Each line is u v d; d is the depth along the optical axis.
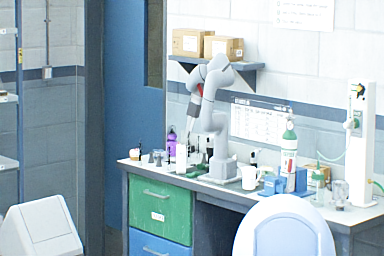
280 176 4.440
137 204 5.055
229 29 5.167
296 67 4.826
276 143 4.968
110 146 6.313
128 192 5.140
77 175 6.386
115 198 6.321
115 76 6.206
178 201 4.799
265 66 4.988
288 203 3.600
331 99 4.671
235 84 5.168
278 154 4.933
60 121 6.223
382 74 4.429
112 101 6.254
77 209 6.431
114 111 6.247
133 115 6.098
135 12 5.992
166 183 4.859
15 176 5.986
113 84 6.229
